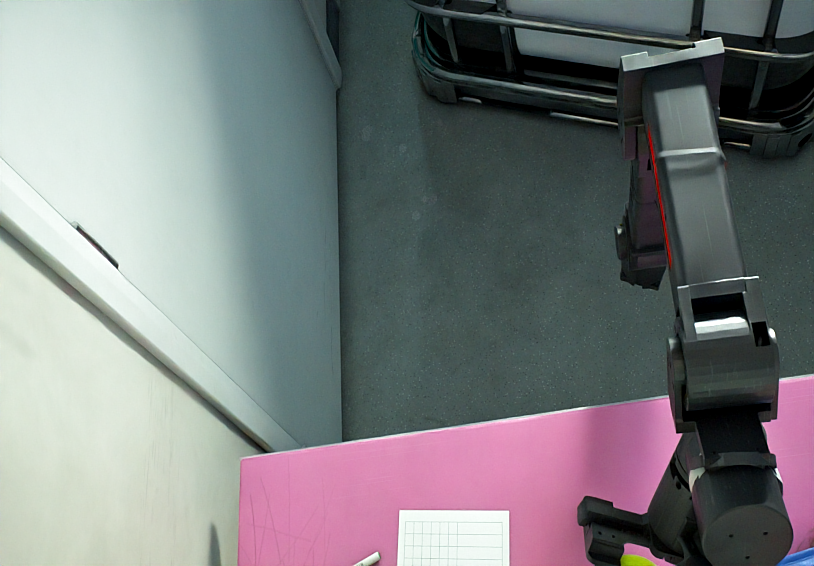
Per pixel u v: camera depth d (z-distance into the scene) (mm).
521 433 1087
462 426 1114
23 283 839
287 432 1569
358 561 1080
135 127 1120
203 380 1196
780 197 1888
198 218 1287
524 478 1065
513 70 2017
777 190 1895
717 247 623
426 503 1085
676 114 683
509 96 2168
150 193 1140
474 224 2059
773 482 584
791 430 1006
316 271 1895
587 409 1078
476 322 1964
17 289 829
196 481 1165
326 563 1090
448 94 2158
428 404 1921
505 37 1913
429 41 2141
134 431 1017
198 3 1395
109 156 1043
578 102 1996
